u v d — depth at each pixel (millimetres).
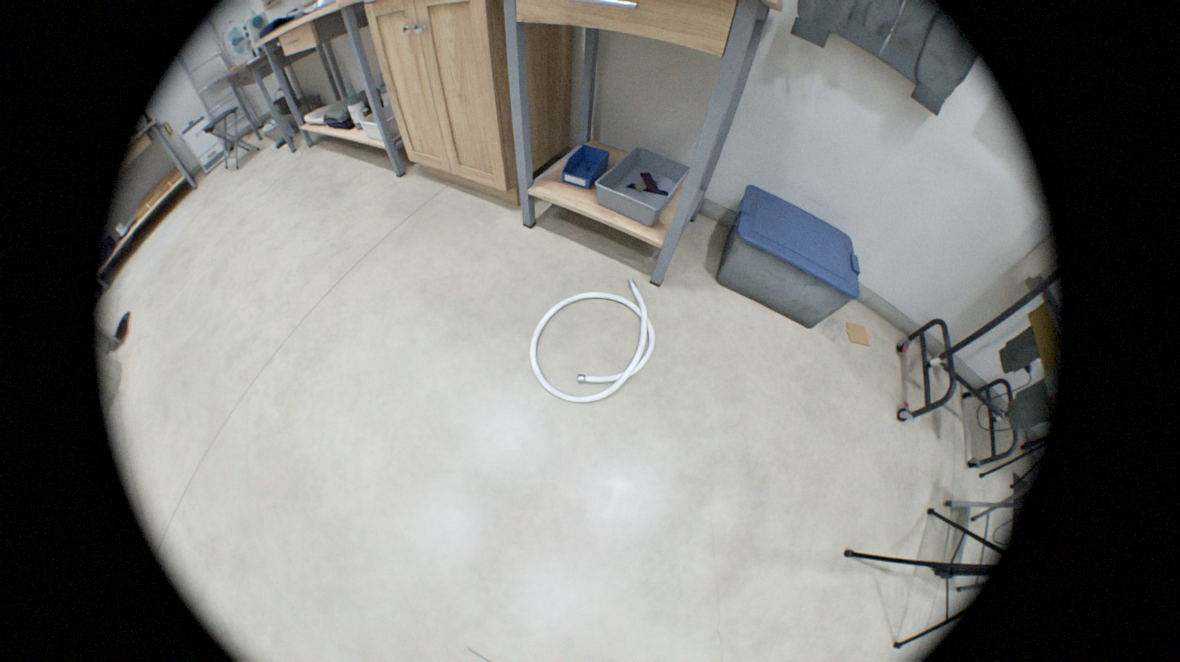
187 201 1388
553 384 830
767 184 969
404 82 852
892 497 644
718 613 531
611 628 521
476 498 669
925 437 739
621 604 553
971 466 627
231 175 1501
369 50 1247
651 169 1040
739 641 484
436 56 714
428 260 1032
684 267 1064
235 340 817
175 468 524
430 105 888
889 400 821
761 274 896
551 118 1054
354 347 848
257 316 878
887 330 982
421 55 722
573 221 1154
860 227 851
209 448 601
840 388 846
